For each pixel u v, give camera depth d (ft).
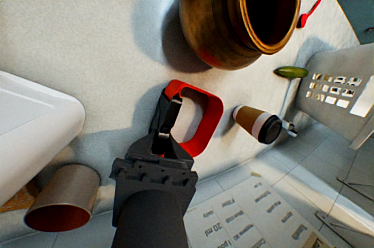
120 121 0.605
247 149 1.326
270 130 0.666
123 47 0.470
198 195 1.049
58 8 0.318
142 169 0.304
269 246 0.653
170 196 0.314
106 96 0.524
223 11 0.311
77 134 0.494
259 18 0.534
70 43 0.377
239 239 0.706
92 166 0.630
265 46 0.337
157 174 0.320
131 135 0.666
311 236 0.676
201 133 0.801
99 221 0.763
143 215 0.231
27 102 0.286
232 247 0.665
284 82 1.118
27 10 0.284
